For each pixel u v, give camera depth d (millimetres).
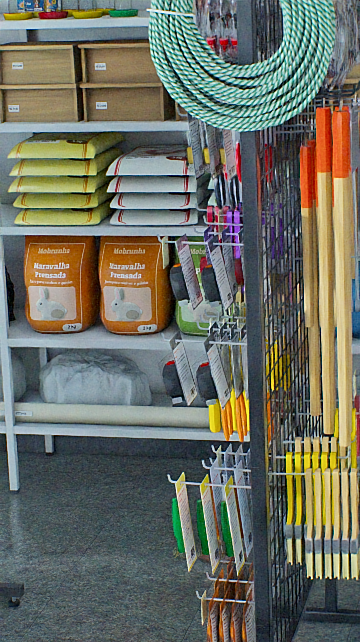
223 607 3344
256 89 2898
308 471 3191
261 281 3075
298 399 3615
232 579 3497
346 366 3128
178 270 3186
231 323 3580
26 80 4998
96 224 5055
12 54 4989
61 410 5212
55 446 5662
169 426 5155
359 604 4340
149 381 5538
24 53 4979
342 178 3037
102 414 5180
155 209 5005
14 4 5323
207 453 5542
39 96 4995
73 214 5046
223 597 3471
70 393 5290
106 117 4962
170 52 2918
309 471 3191
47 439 5635
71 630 4251
